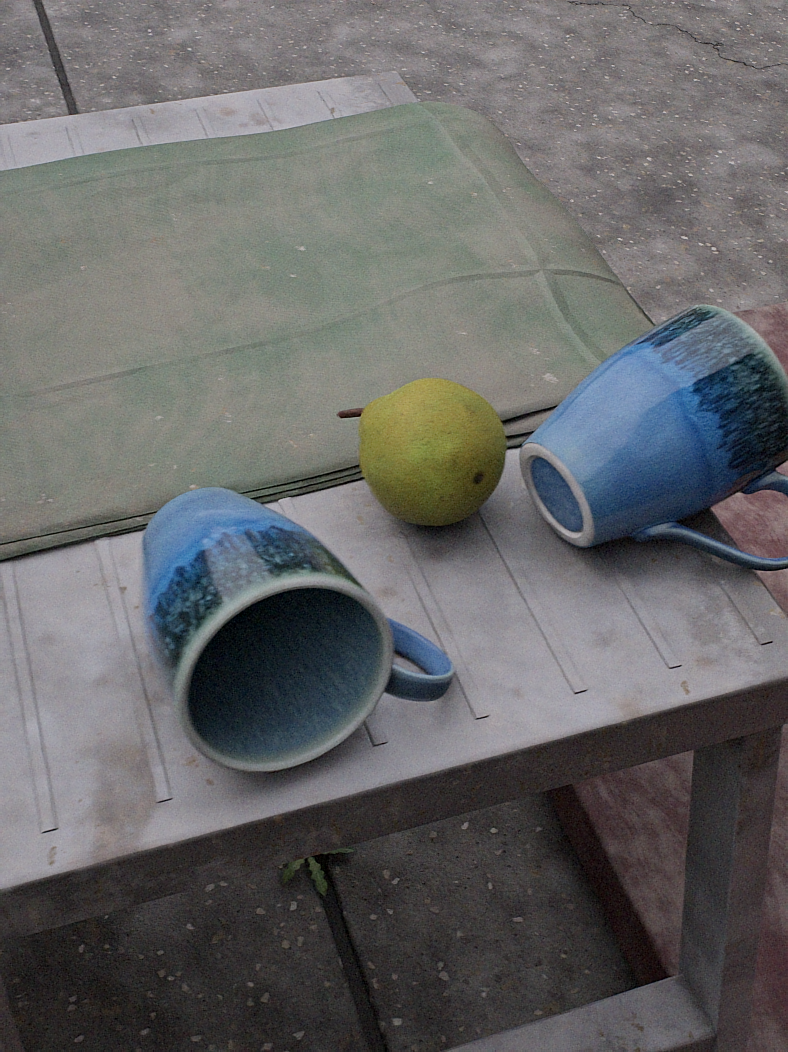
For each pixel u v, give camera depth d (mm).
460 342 725
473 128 889
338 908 1055
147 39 2145
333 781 536
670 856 1004
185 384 713
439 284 758
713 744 659
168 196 831
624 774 1057
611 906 1022
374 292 766
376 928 1036
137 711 558
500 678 575
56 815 523
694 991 753
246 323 752
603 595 611
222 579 492
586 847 1050
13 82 2033
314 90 959
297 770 540
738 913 690
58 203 818
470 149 865
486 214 815
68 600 604
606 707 565
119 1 2247
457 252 786
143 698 563
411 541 634
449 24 2200
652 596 610
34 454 670
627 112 1991
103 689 568
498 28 2192
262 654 576
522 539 636
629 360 605
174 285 776
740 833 659
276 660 572
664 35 2182
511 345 730
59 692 566
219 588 489
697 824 699
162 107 938
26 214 808
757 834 664
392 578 616
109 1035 972
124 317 755
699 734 586
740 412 592
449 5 2253
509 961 1018
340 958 1024
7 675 572
